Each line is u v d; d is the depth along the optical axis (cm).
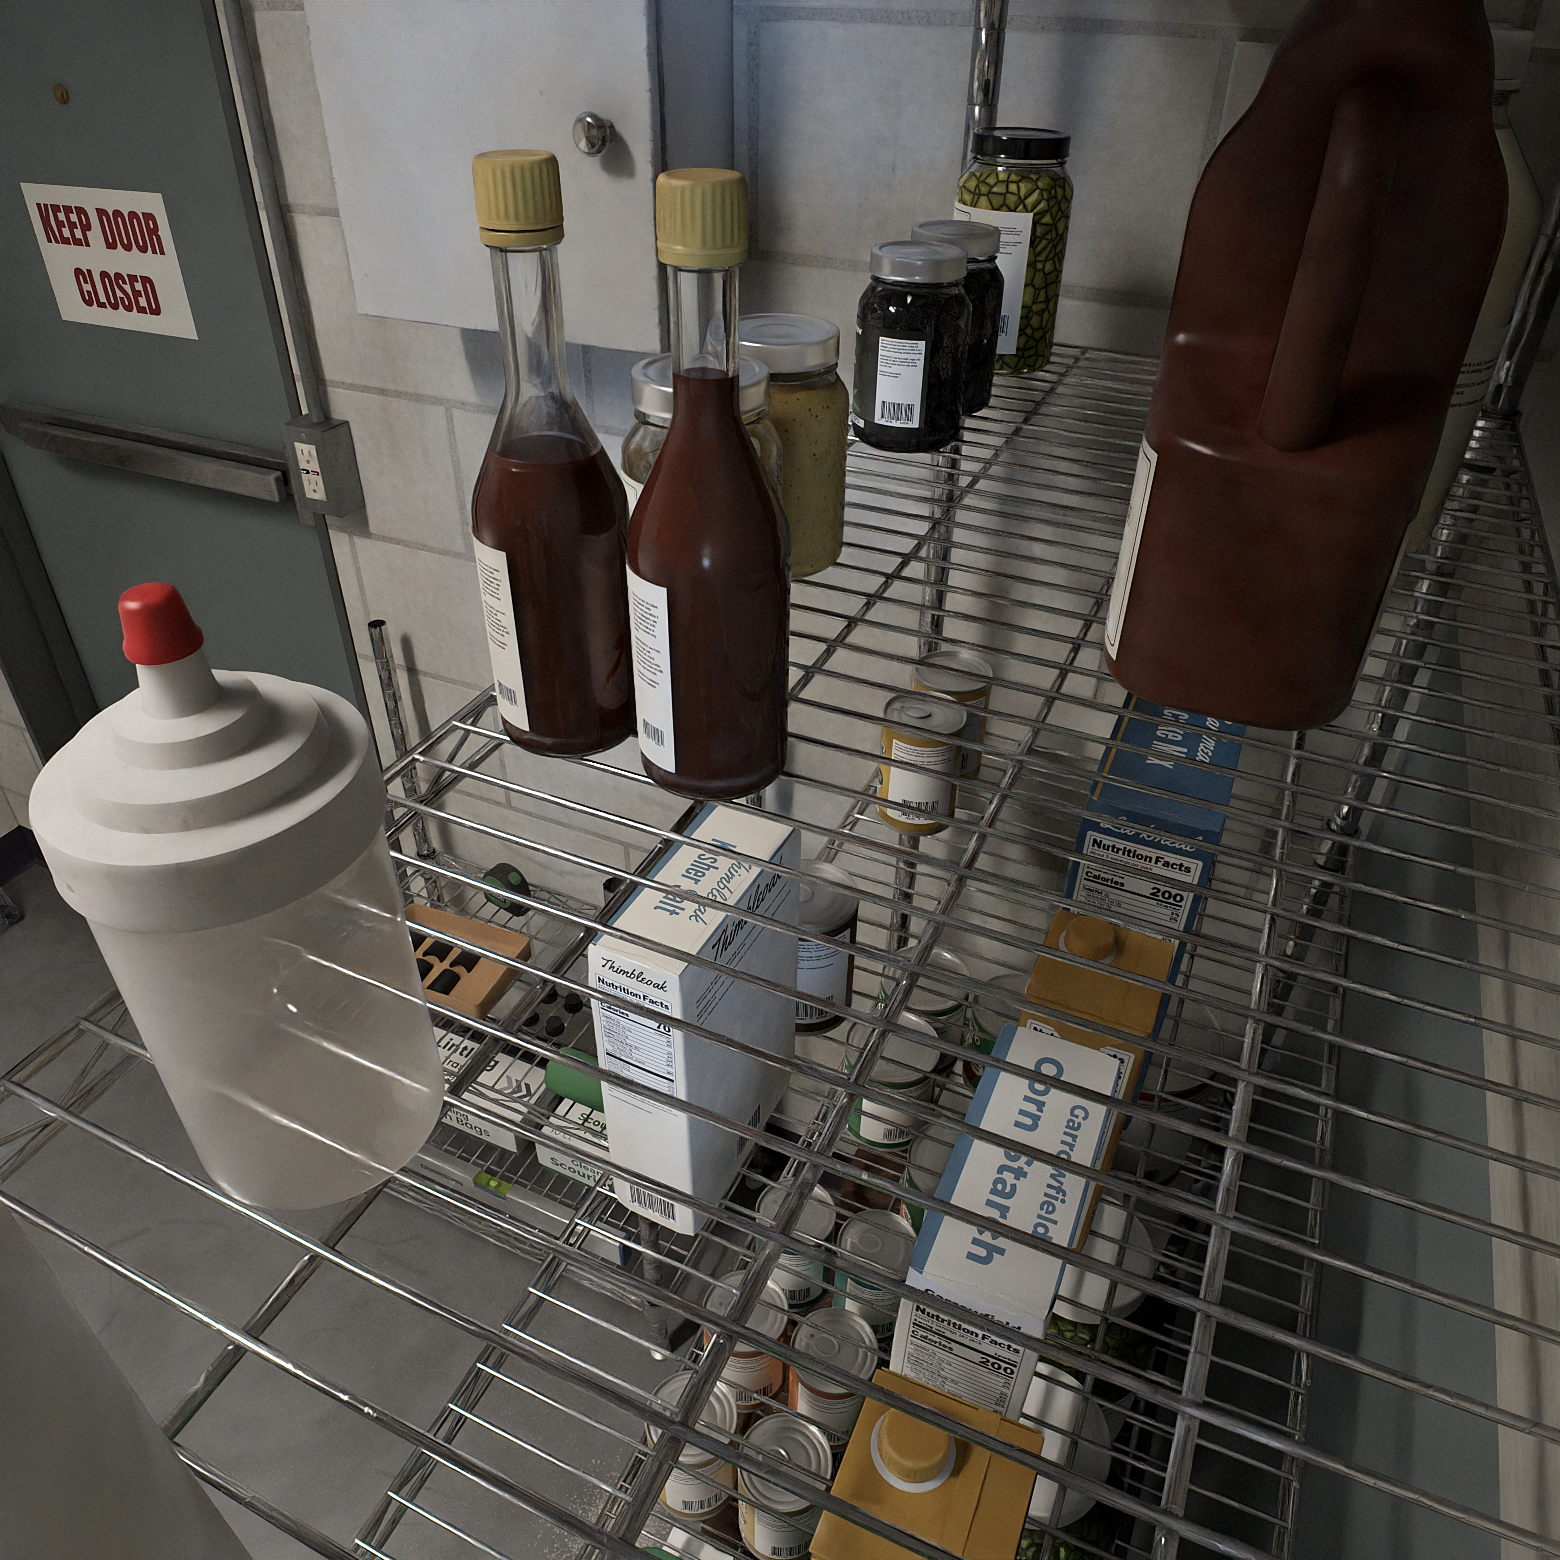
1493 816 70.7
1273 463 41.7
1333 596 43.7
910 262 67.4
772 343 52.2
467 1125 177.2
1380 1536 53.3
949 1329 46.7
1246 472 42.3
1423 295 41.7
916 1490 41.1
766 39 99.5
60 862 22.5
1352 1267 28.4
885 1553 39.5
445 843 184.0
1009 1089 53.0
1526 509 68.7
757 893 65.4
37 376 185.8
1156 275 96.9
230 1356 26.6
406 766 45.7
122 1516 10.3
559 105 95.2
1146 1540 125.2
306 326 139.0
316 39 101.1
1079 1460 75.8
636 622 40.3
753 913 38.7
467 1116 175.6
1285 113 40.5
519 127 97.8
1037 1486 74.5
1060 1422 77.9
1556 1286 42.7
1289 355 40.0
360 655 168.0
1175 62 88.0
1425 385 42.9
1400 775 45.7
